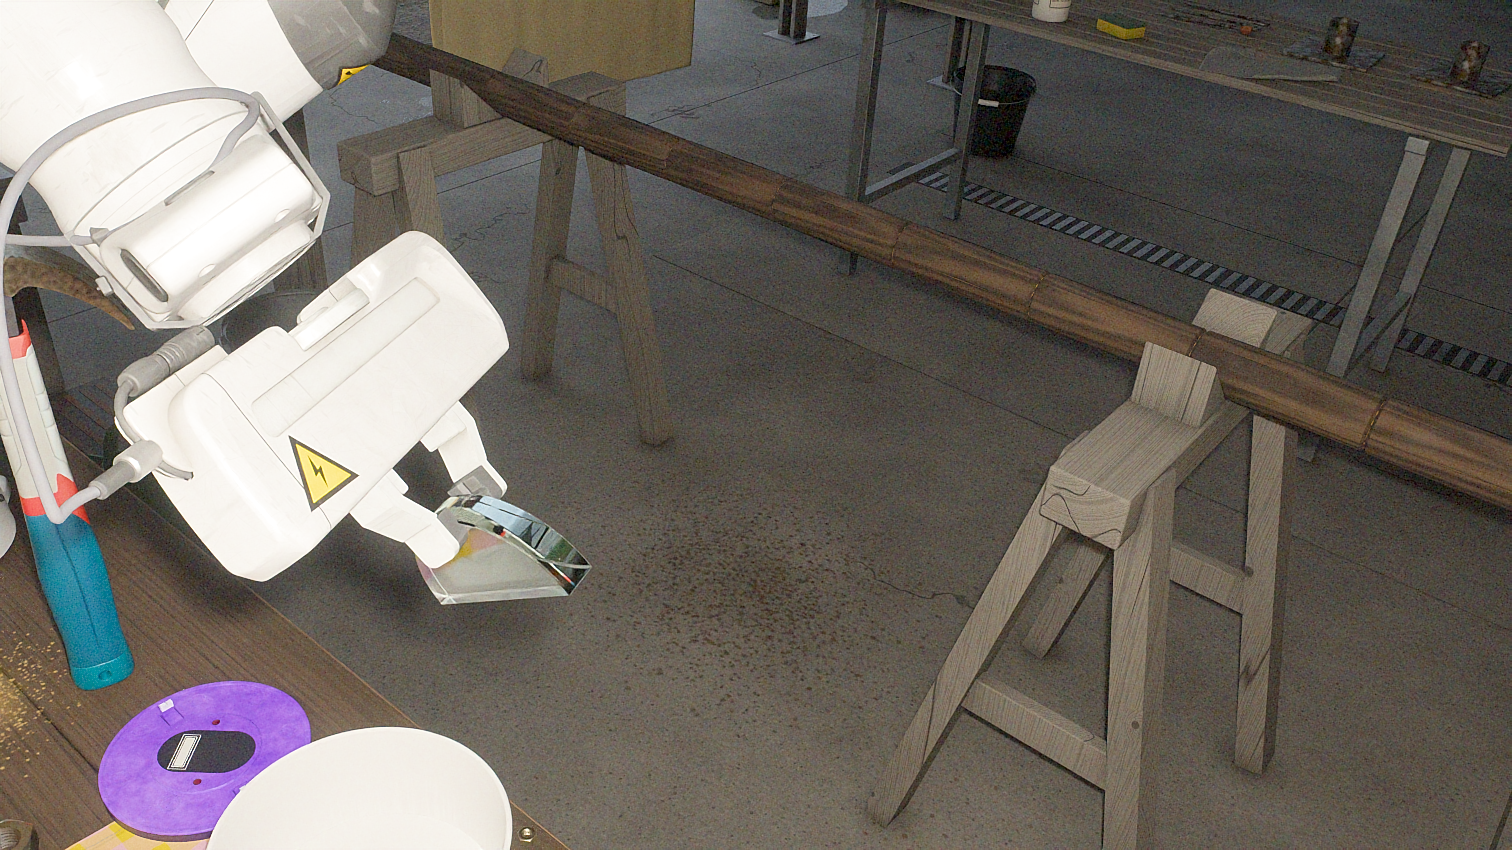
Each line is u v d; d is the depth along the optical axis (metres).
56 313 3.041
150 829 0.762
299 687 0.882
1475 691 2.218
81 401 2.721
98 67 0.459
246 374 0.465
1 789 0.794
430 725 2.006
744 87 4.806
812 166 4.155
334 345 0.515
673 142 1.978
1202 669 2.223
